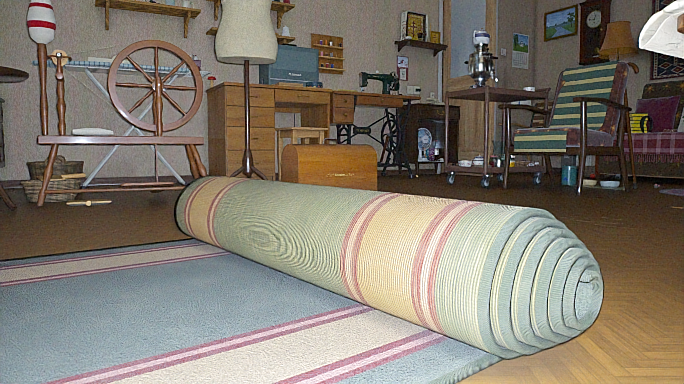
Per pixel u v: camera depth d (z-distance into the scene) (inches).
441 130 197.06
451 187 131.64
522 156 230.91
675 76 173.93
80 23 132.15
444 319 23.49
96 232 59.94
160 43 92.81
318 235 31.63
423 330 26.99
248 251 39.64
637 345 25.47
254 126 137.06
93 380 20.78
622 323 28.79
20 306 30.38
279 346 24.75
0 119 119.57
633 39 187.70
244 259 44.20
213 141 145.60
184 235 58.29
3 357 22.82
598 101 109.18
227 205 42.97
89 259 43.70
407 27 185.94
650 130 160.10
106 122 137.66
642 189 126.40
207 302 31.78
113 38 136.82
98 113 136.39
